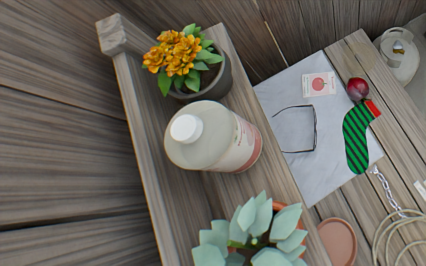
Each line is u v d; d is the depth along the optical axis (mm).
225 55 552
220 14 981
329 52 1126
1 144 306
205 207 499
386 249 836
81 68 485
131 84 475
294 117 1009
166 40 474
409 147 970
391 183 919
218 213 543
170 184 435
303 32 1392
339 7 1395
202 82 550
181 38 471
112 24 503
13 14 406
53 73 422
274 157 553
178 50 465
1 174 291
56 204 329
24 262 274
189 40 473
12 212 284
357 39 1153
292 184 532
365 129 990
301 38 1428
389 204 893
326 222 860
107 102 504
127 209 425
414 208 889
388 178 926
